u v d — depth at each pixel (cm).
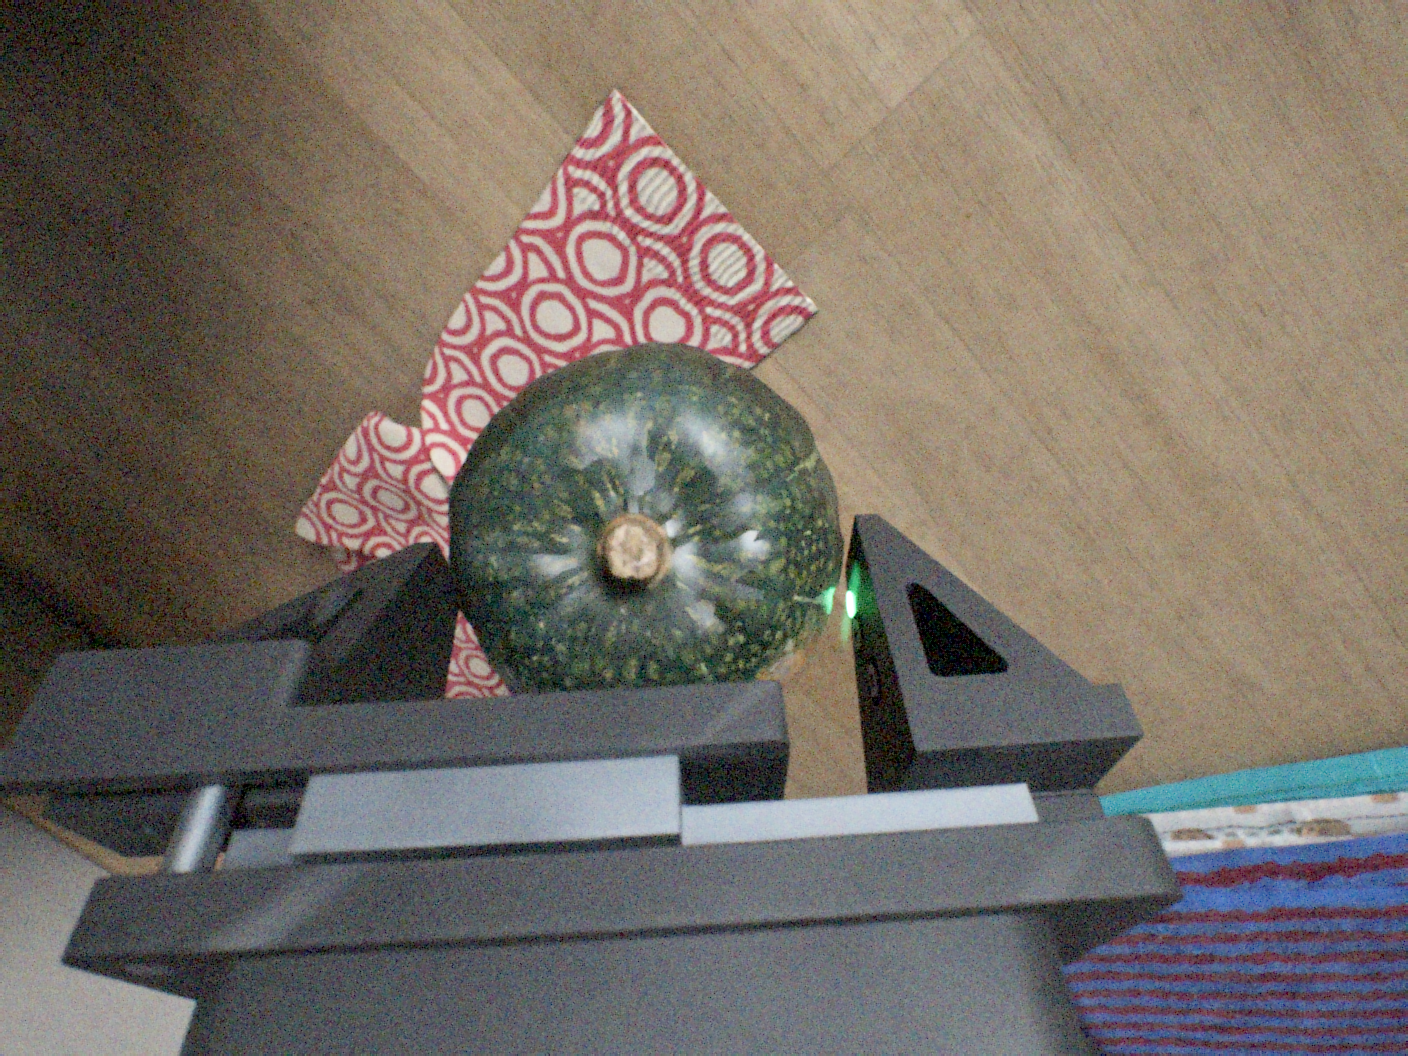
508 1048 6.2
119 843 9.1
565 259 20.3
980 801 7.8
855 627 13.3
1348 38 13.5
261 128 20.7
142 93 21.1
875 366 19.9
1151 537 20.5
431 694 12.3
